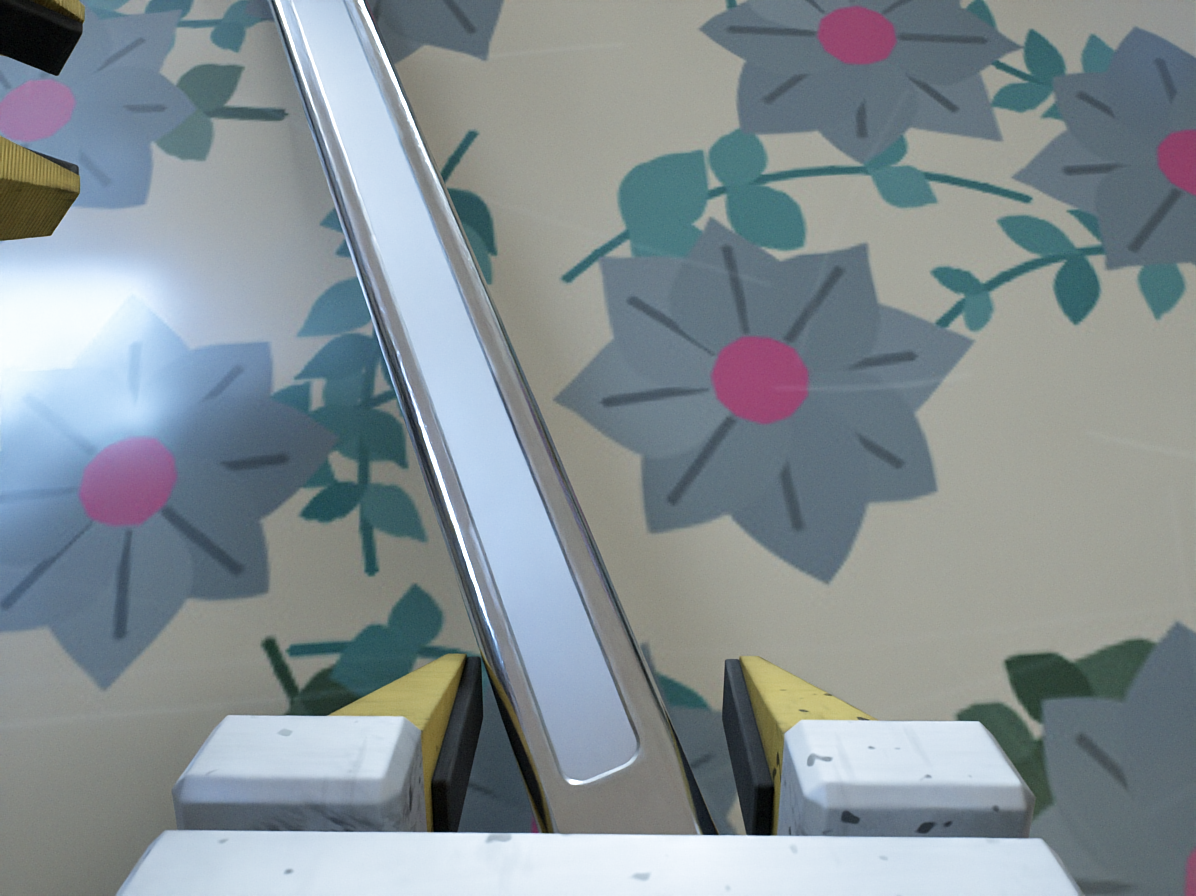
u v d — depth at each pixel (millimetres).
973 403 164
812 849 68
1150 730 142
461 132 189
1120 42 196
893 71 193
